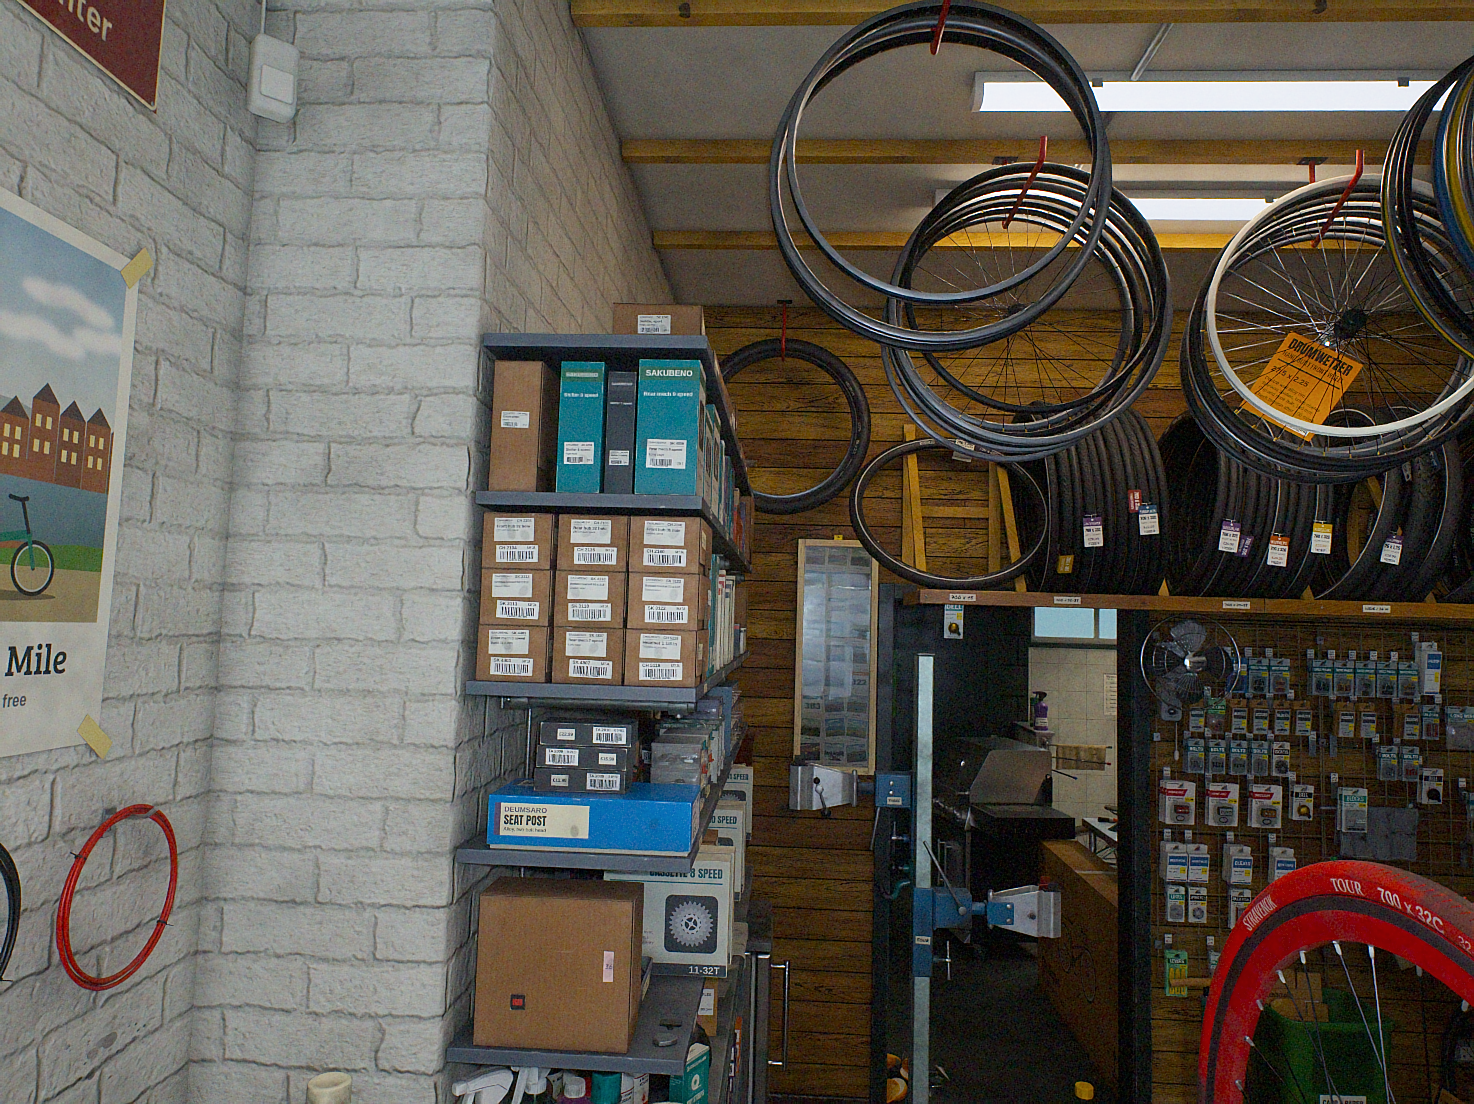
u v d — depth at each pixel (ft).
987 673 23.164
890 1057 13.236
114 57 3.853
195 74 4.400
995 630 23.184
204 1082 4.505
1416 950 2.477
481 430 4.864
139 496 4.087
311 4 4.951
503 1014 4.551
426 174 4.832
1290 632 11.998
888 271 11.345
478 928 5.002
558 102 6.211
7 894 3.434
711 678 5.504
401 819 4.567
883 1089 11.758
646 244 9.983
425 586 4.657
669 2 6.384
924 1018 7.853
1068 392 12.414
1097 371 12.415
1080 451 10.144
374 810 4.579
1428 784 11.395
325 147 4.879
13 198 3.374
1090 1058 13.786
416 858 4.546
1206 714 11.973
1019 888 8.047
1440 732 11.798
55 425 3.592
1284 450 7.047
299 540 4.709
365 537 4.692
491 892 4.637
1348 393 12.212
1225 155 8.074
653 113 7.943
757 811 12.180
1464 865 11.525
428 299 4.775
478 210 4.804
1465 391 6.566
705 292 12.262
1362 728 11.451
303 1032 4.505
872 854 12.057
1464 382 7.117
